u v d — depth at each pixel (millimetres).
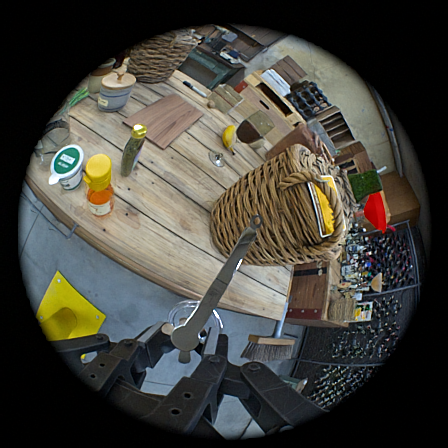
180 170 401
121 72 190
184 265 356
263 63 1183
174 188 381
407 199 1189
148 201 333
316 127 1160
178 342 76
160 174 363
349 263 1117
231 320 1390
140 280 1011
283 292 557
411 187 1127
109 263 898
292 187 223
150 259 311
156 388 771
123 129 311
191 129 456
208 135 497
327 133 1294
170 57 281
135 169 324
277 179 249
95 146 260
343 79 900
